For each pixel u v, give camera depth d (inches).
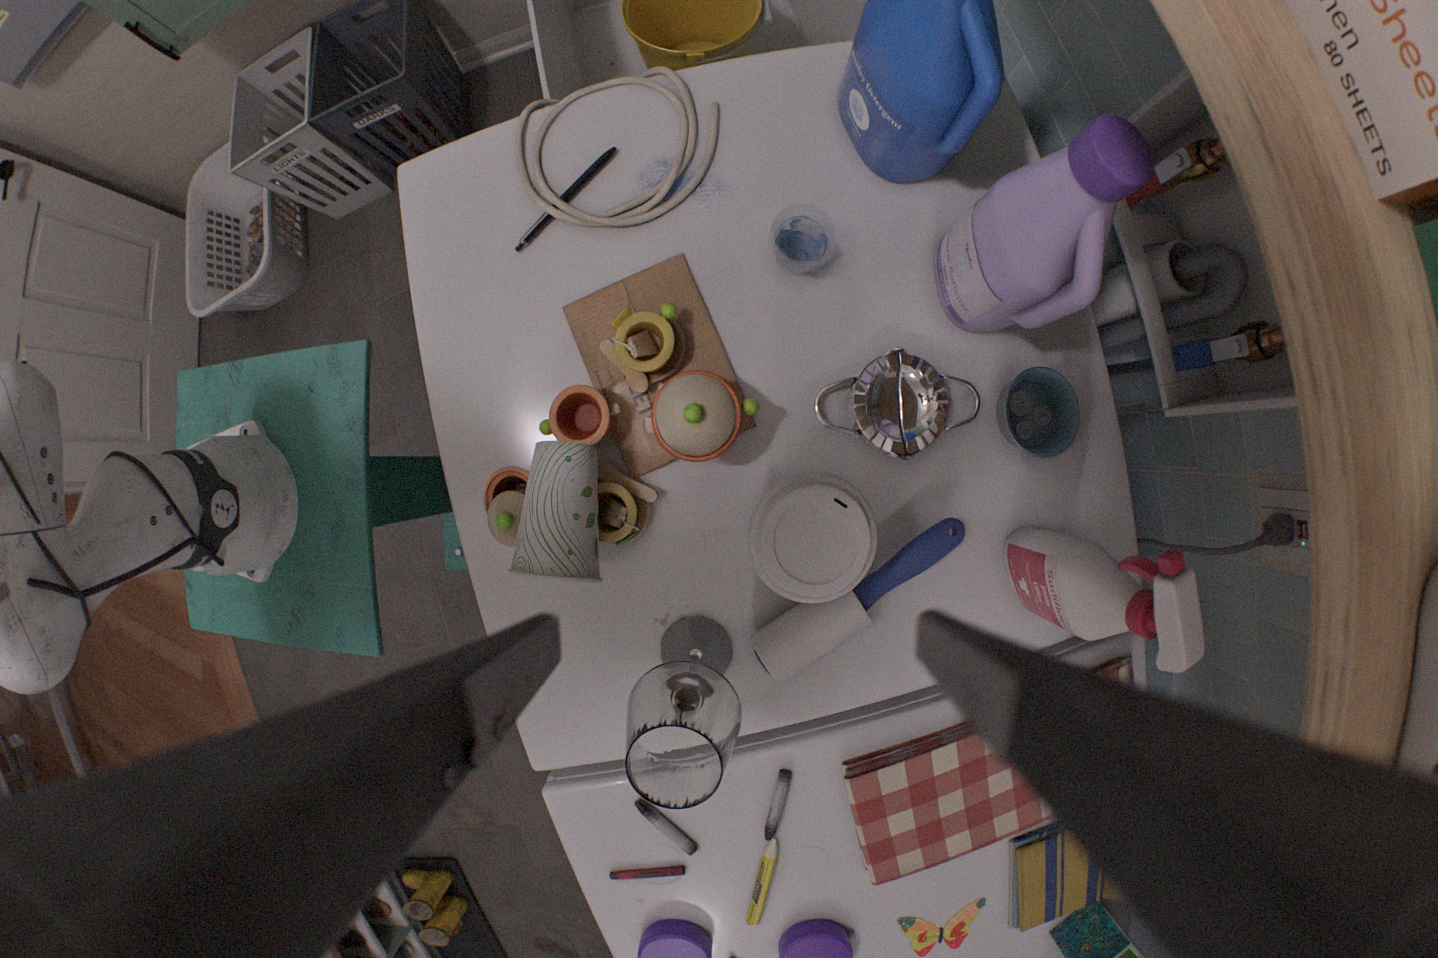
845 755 22.25
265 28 37.67
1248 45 3.49
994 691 2.90
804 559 16.04
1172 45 13.05
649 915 22.98
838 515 15.89
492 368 21.88
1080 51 18.06
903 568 20.38
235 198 57.56
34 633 8.85
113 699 66.23
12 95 19.58
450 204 21.57
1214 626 19.89
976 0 12.00
